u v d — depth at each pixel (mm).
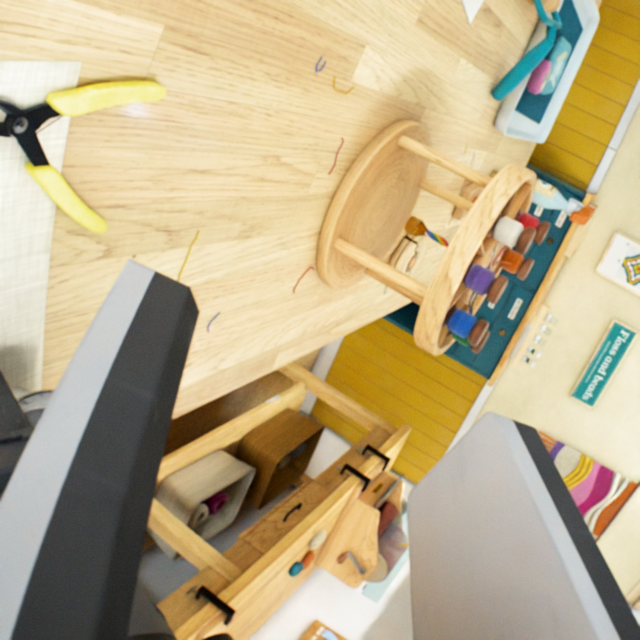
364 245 746
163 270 435
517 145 1339
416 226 717
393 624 2287
